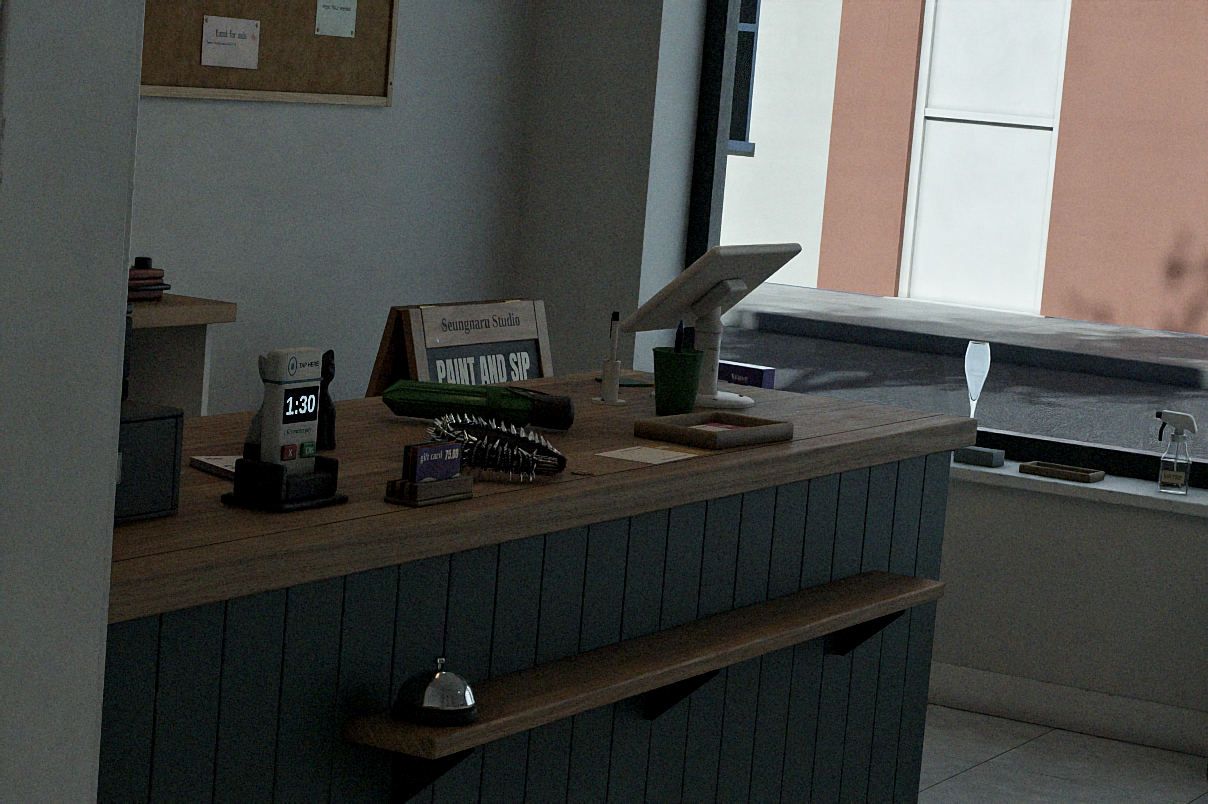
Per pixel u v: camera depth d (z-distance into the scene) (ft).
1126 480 21.167
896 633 13.513
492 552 10.170
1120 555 20.667
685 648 11.057
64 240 7.074
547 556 10.518
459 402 11.947
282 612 9.085
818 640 12.739
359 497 9.957
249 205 19.815
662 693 11.306
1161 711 20.550
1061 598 20.912
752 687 12.204
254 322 20.045
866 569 13.103
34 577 7.143
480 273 22.569
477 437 10.919
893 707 13.601
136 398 17.510
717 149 22.891
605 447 11.727
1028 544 21.009
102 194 7.177
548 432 12.043
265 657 9.036
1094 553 20.763
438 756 9.332
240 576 8.693
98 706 7.465
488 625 10.213
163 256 19.061
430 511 9.784
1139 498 20.472
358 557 9.244
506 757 10.449
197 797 8.818
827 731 12.959
